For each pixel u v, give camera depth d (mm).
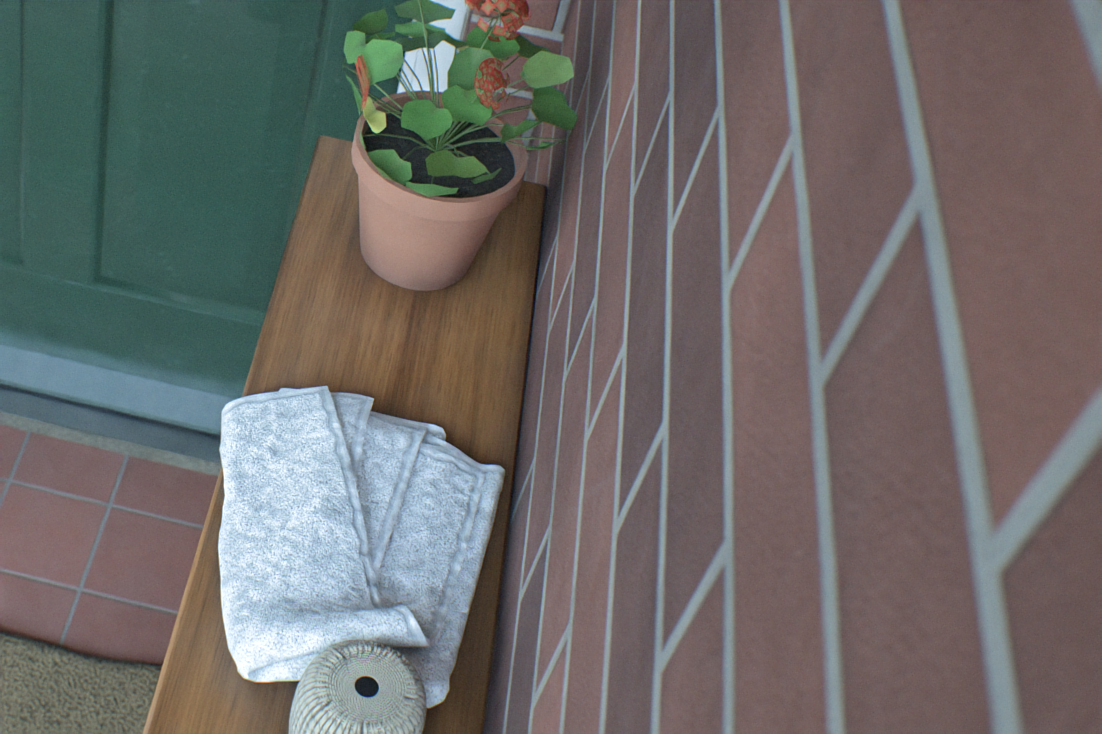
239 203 2024
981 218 319
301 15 1805
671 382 608
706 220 610
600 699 601
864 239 399
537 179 1395
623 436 686
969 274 320
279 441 1031
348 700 835
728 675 433
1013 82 316
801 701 365
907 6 402
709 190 617
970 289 317
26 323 2270
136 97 1938
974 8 349
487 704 926
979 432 296
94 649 2031
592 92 1108
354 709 831
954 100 351
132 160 2012
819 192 453
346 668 849
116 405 2306
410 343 1132
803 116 491
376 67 1065
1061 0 298
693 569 503
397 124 1160
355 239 1206
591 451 764
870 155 409
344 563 947
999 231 308
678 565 526
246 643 898
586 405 814
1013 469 276
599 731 589
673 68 771
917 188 365
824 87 472
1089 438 249
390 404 1088
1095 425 248
